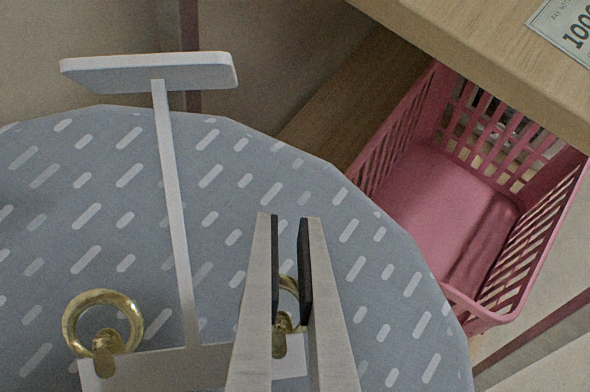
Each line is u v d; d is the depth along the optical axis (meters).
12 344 0.180
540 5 0.429
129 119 0.226
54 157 0.211
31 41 0.476
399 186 1.068
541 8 0.427
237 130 0.237
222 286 0.207
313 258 0.149
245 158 0.232
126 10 0.564
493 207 1.108
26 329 0.183
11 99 0.493
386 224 0.238
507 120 1.165
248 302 0.133
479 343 0.980
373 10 0.405
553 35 0.416
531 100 0.398
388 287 0.225
